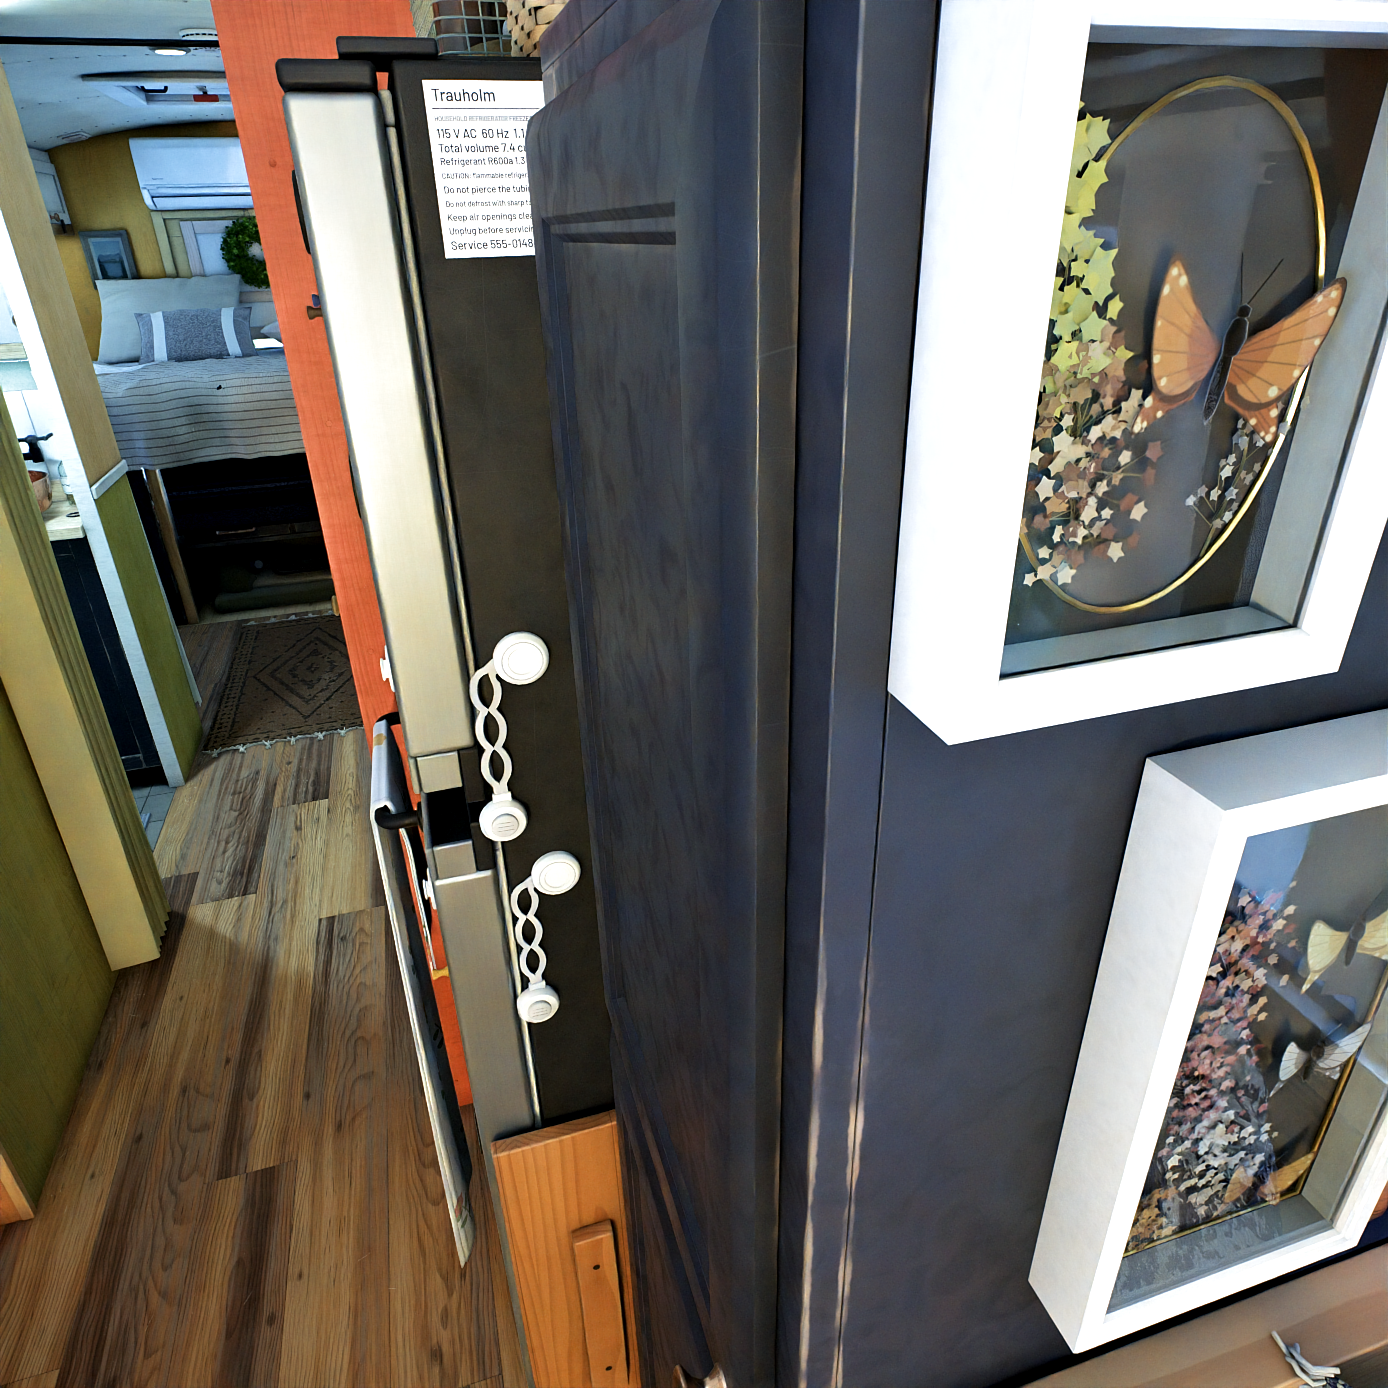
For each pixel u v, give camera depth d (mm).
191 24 2399
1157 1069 345
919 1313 442
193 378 3566
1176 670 263
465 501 692
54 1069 1699
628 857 616
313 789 2723
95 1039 1888
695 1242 569
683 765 421
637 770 534
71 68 2871
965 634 235
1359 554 263
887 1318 435
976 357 211
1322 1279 538
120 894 1965
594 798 674
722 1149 429
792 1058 369
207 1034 1892
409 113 581
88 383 2489
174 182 4233
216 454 3638
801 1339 424
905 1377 465
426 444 668
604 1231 1029
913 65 208
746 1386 486
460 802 929
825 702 280
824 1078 349
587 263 452
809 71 227
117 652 2561
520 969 972
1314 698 338
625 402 420
